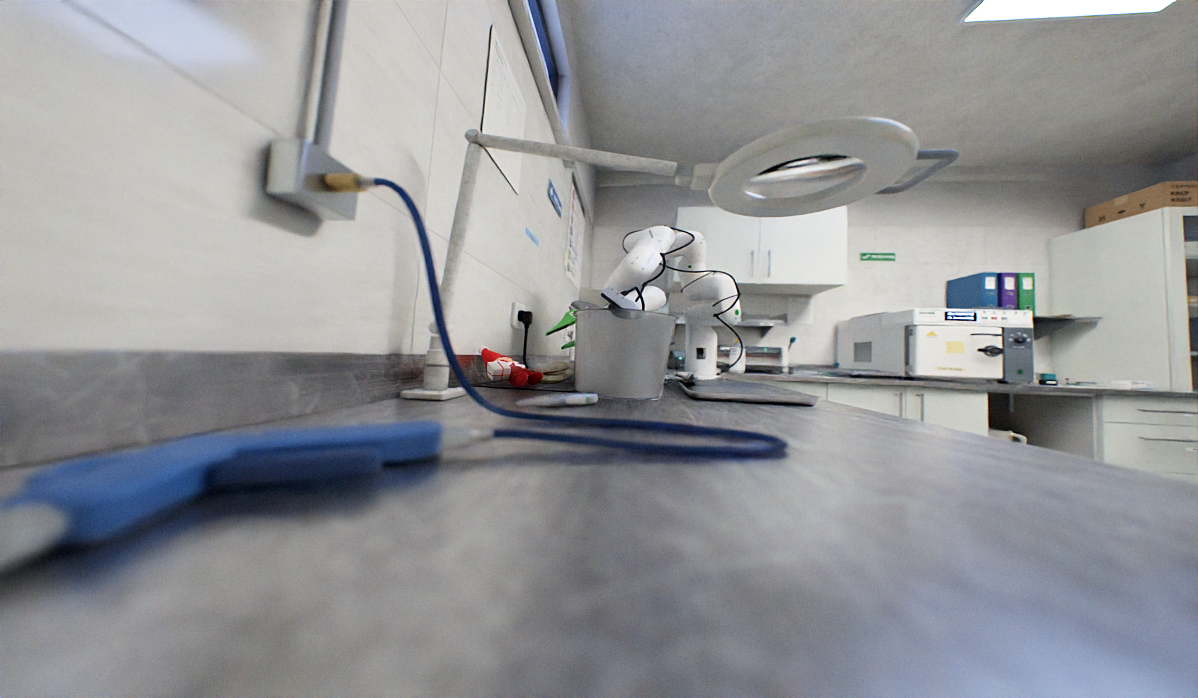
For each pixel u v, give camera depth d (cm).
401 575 9.4
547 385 63.6
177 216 22.4
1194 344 189.1
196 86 22.9
